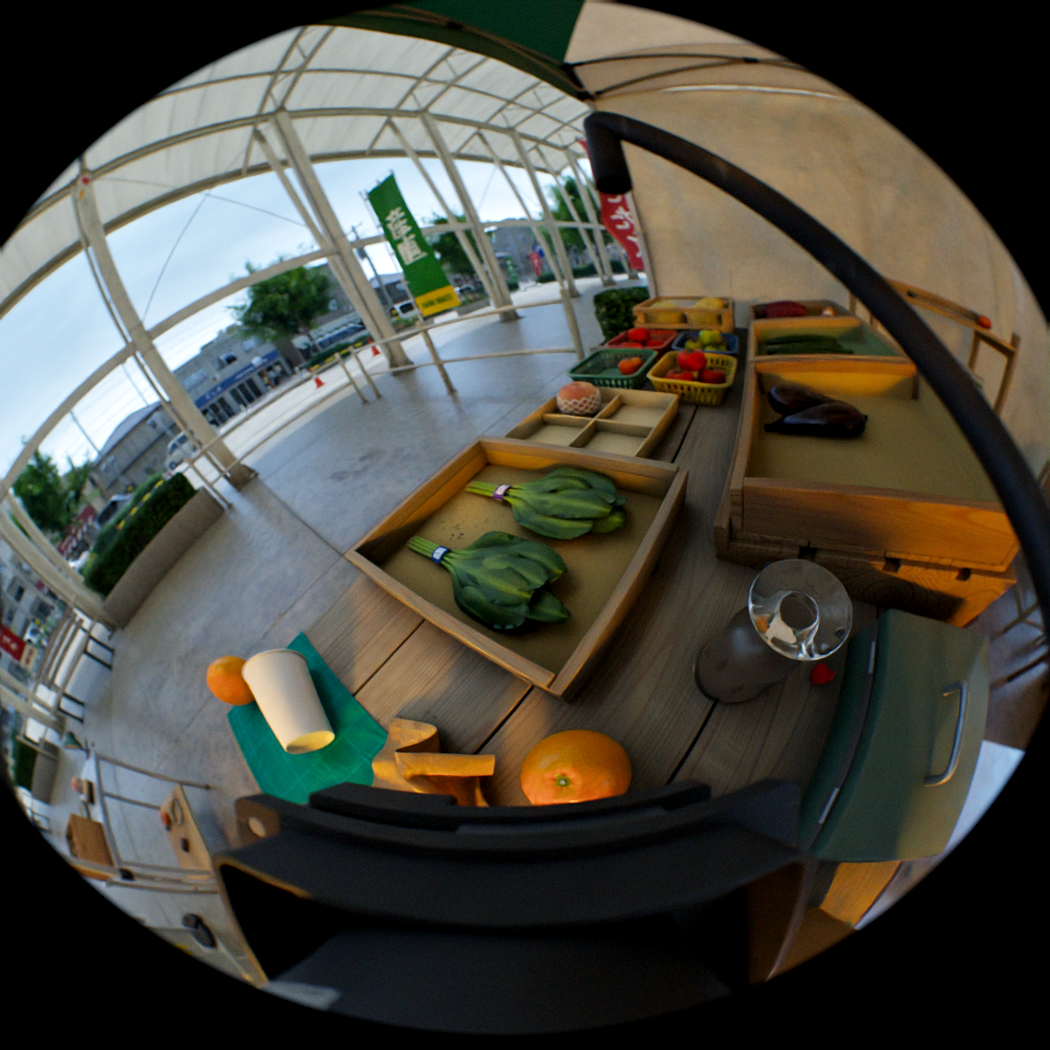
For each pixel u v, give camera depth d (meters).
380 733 0.262
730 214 0.622
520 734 0.238
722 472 0.395
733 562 0.294
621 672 0.257
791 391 0.310
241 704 0.286
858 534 0.173
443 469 0.489
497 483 0.505
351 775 0.227
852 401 0.294
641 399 0.561
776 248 0.622
